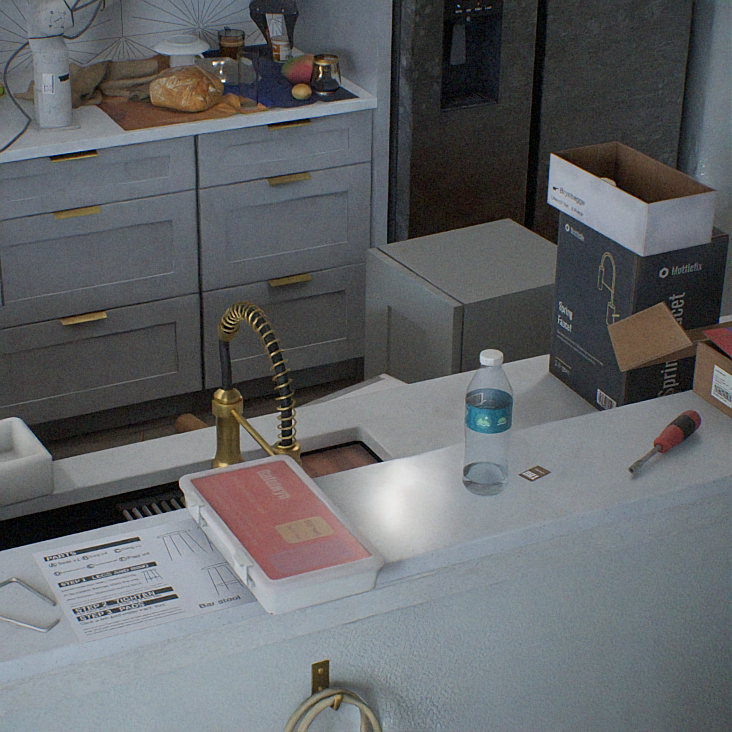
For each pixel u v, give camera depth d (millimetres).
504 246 4462
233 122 4647
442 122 4802
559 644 2487
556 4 4801
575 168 3046
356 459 3065
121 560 2236
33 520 2897
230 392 2587
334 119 4798
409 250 4437
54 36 4466
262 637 2222
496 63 4813
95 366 4806
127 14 5078
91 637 2085
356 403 3179
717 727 2717
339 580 2138
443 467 2454
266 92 4842
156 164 4630
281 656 2272
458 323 4159
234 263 4852
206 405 5126
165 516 2335
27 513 2884
